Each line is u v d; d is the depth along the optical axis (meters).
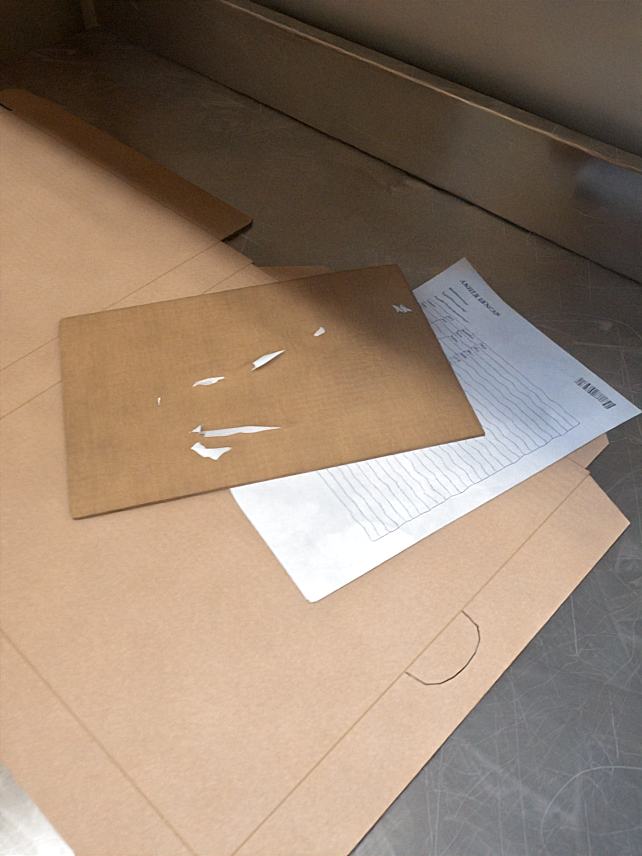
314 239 0.766
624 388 0.634
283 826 0.426
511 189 0.755
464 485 0.570
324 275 0.720
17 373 0.649
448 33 0.758
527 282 0.720
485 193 0.779
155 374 0.641
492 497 0.562
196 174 0.841
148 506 0.562
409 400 0.619
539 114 0.738
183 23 0.954
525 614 0.504
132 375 0.641
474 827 0.427
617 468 0.582
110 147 0.872
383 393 0.624
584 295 0.708
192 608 0.510
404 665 0.483
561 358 0.655
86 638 0.497
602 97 0.687
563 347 0.665
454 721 0.461
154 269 0.734
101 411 0.616
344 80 0.826
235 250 0.751
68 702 0.471
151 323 0.681
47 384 0.640
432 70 0.794
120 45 1.041
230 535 0.545
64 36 1.166
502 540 0.540
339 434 0.597
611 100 0.683
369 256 0.748
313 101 0.874
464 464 0.582
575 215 0.722
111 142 0.879
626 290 0.712
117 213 0.792
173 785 0.440
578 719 0.464
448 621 0.502
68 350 0.660
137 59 1.015
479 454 0.588
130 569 0.529
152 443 0.594
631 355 0.658
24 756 0.451
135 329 0.676
